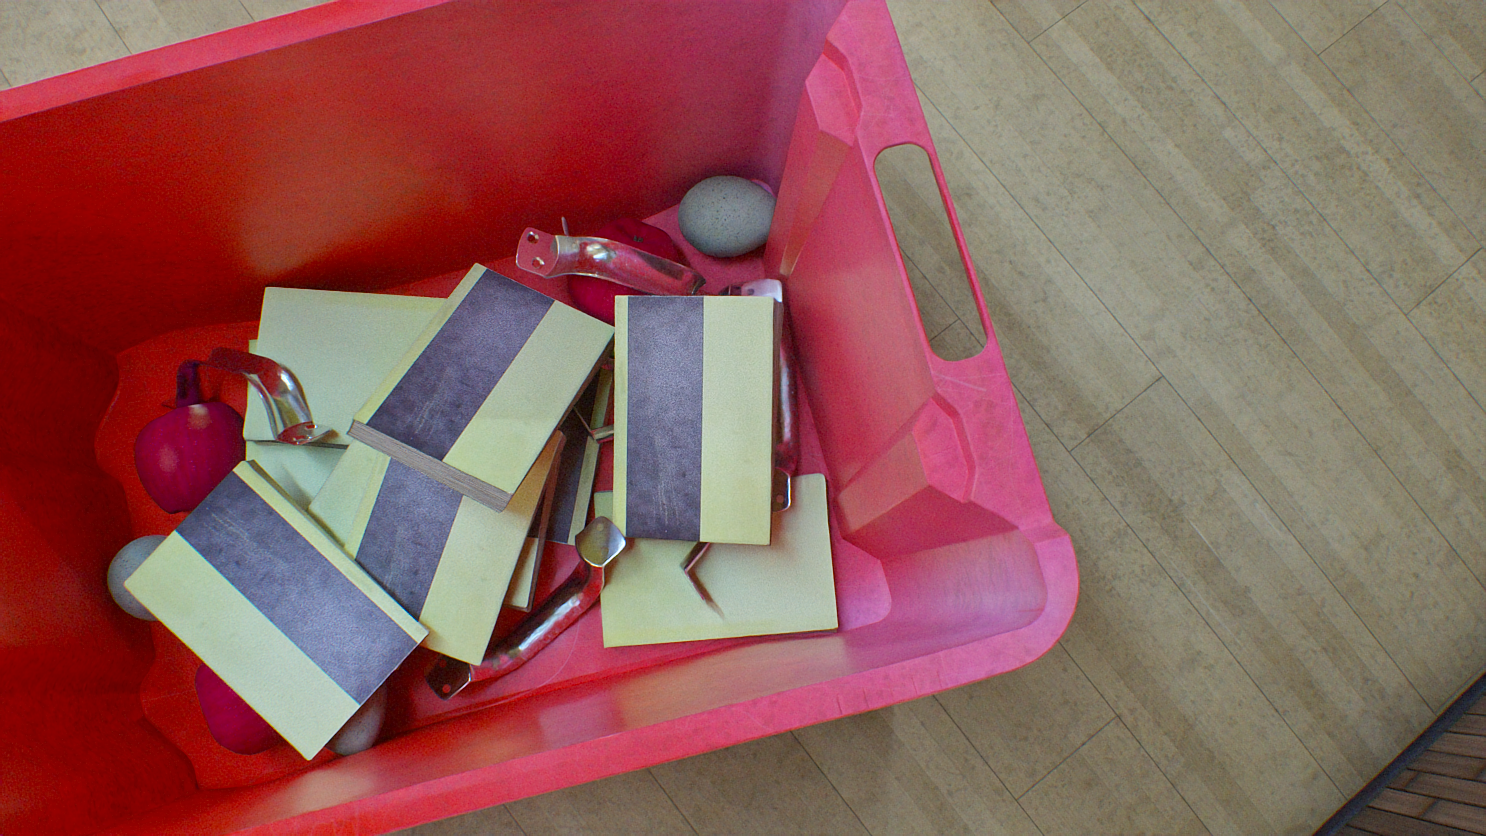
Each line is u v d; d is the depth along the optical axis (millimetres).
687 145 828
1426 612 876
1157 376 906
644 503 817
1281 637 871
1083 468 892
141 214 700
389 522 781
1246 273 922
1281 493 891
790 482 861
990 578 624
